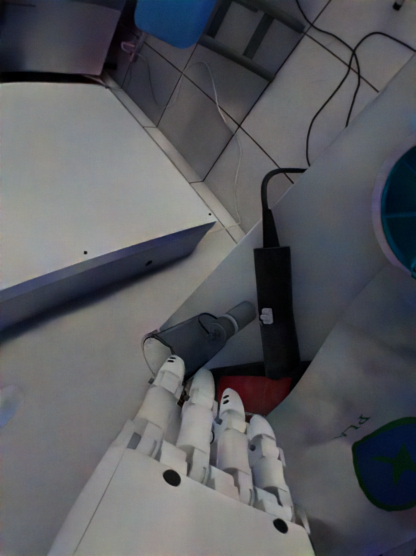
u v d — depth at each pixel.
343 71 0.711
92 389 0.638
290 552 0.058
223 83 1.028
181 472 0.074
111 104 0.964
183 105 1.214
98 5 0.984
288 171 0.291
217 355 0.391
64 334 0.670
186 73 1.127
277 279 0.239
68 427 0.566
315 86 0.796
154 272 0.909
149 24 0.596
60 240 0.573
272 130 0.975
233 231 1.216
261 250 0.240
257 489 0.087
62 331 0.671
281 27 0.769
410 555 0.774
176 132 1.308
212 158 1.221
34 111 0.753
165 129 1.351
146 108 1.387
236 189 1.195
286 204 0.243
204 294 0.366
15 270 0.489
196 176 1.305
